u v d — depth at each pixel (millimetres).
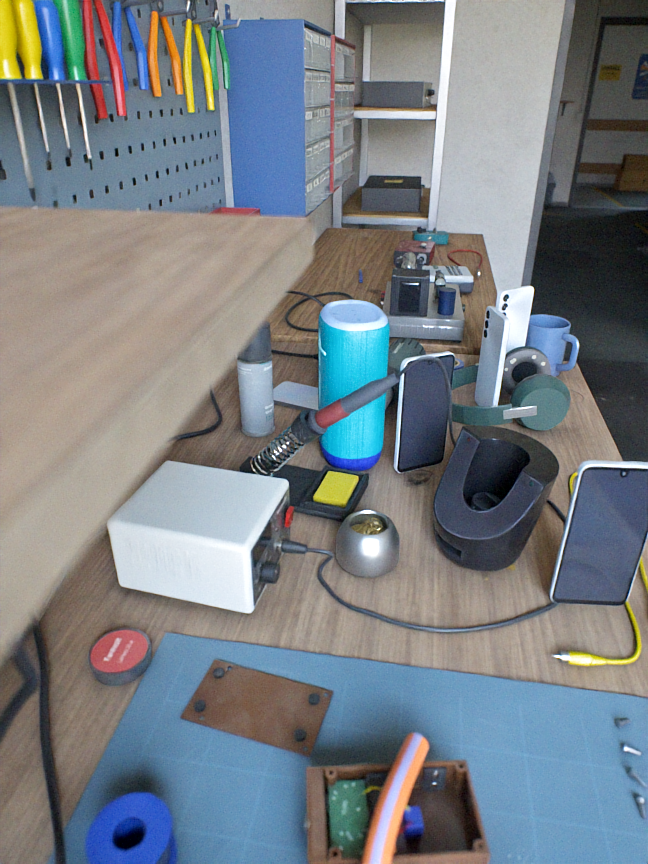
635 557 607
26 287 230
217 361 212
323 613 634
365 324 765
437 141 2301
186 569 613
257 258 270
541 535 747
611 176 9978
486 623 624
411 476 859
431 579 679
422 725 520
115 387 154
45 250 281
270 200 1274
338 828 413
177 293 224
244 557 586
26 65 551
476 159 3171
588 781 479
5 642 110
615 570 616
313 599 651
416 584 672
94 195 725
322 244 2120
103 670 551
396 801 398
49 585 123
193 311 206
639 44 9104
